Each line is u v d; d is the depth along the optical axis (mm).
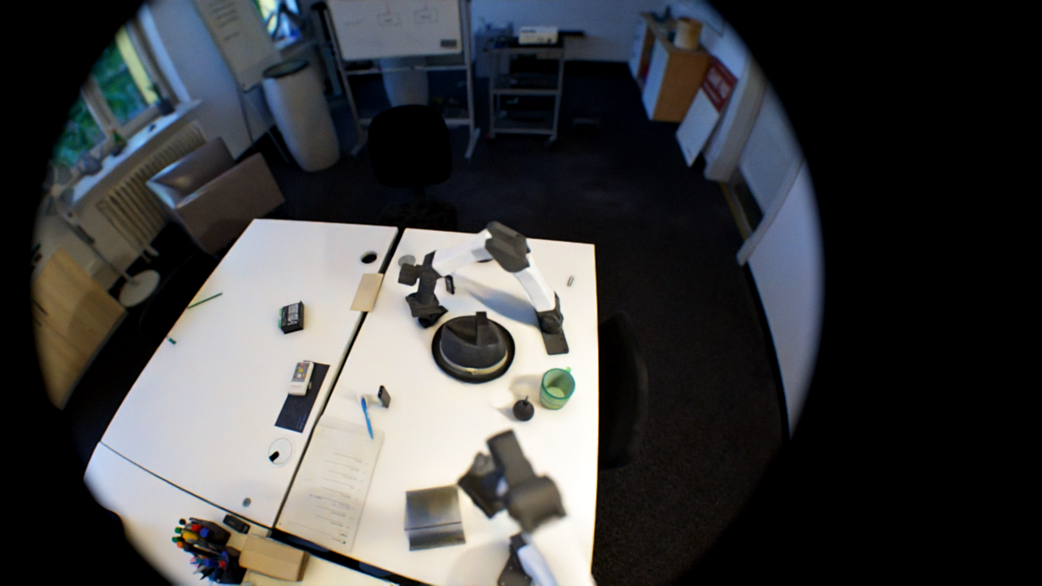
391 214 2017
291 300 1367
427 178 1968
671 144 2980
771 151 1936
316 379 1127
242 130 3788
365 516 857
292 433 1018
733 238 2180
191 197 2056
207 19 2520
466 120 2988
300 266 1488
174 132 2999
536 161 3030
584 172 2843
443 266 973
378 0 2409
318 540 824
